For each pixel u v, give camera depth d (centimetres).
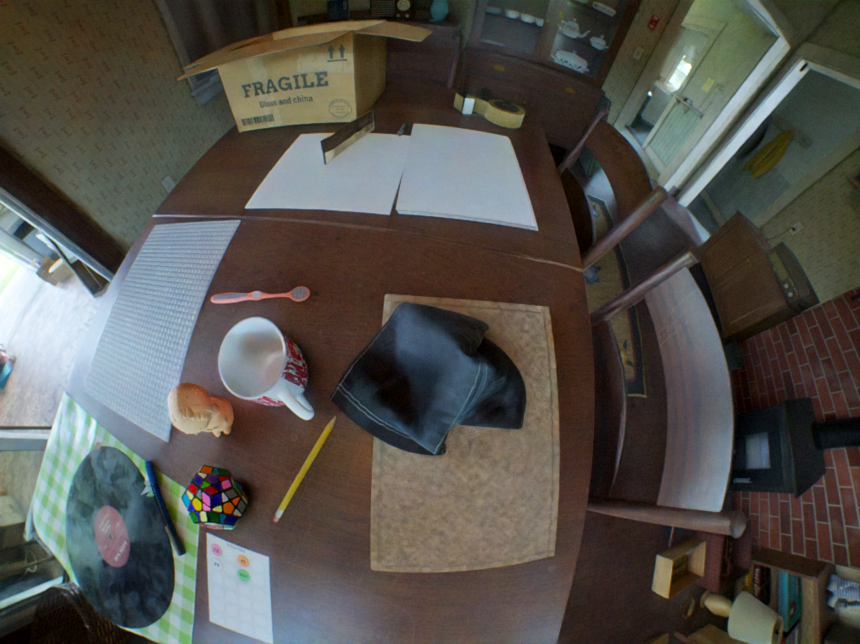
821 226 57.6
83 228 46.3
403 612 17.9
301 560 19.6
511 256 41.8
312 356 31.6
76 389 19.6
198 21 53.9
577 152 56.3
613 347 38.6
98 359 23.1
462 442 28.9
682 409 22.8
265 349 29.0
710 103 135.7
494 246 42.3
